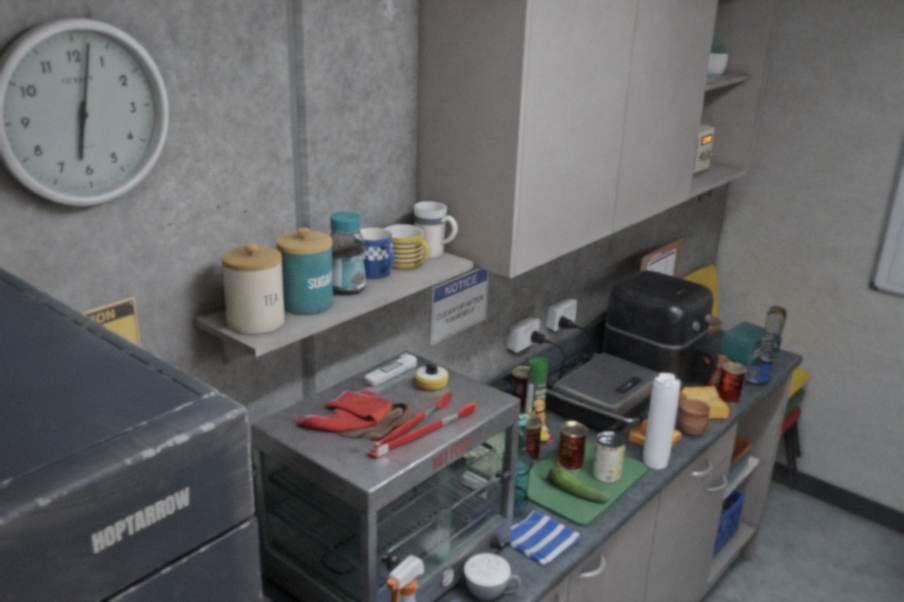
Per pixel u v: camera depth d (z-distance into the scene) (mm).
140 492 758
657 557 2542
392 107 2001
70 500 707
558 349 2899
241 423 826
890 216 3258
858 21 3153
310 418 1772
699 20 2384
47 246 1467
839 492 3722
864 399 3538
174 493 788
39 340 940
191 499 806
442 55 1968
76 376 871
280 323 1705
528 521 2151
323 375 2081
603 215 2285
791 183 3480
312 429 1777
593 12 1979
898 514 3581
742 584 3289
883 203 3276
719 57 2804
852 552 3479
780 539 3539
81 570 734
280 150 1788
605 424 2515
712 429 2587
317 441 1737
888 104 3167
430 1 1946
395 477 1640
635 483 2324
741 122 2913
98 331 965
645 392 2606
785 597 3232
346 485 1627
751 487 3302
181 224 1657
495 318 2583
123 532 757
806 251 3519
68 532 714
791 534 3571
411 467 1671
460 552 1916
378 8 1881
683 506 2590
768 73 3415
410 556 1633
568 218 2154
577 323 2984
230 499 844
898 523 3592
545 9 1838
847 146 3301
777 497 3801
